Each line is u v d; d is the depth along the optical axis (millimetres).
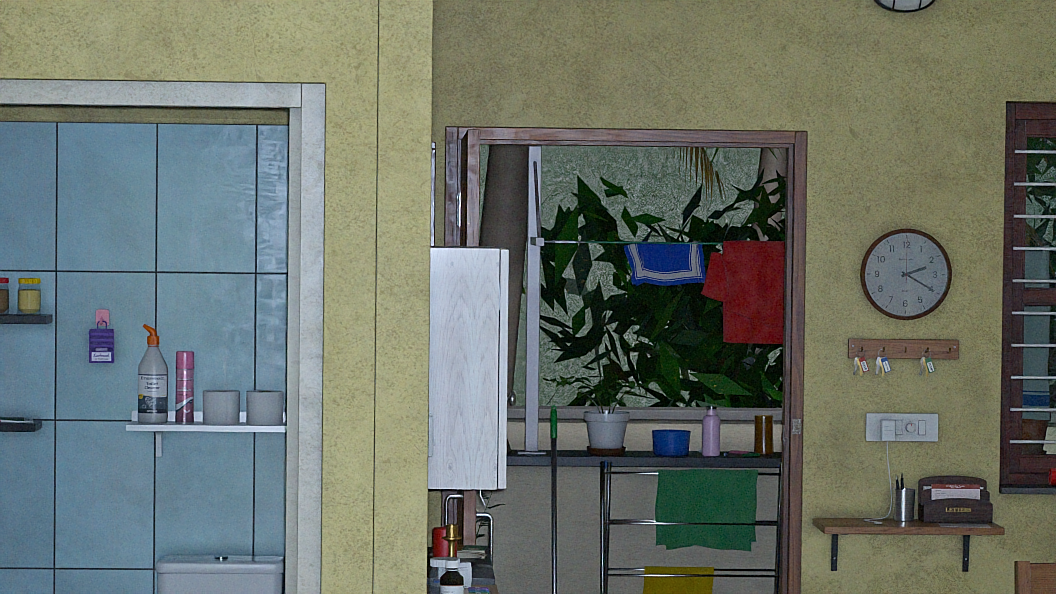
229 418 8166
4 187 8244
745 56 8329
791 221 8387
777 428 13401
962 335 8382
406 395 5668
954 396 8387
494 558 10484
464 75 8297
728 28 8325
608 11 8308
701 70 8325
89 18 5618
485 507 10477
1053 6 8362
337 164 5648
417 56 5648
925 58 8351
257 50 5634
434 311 5895
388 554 5677
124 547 8292
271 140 8272
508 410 13316
